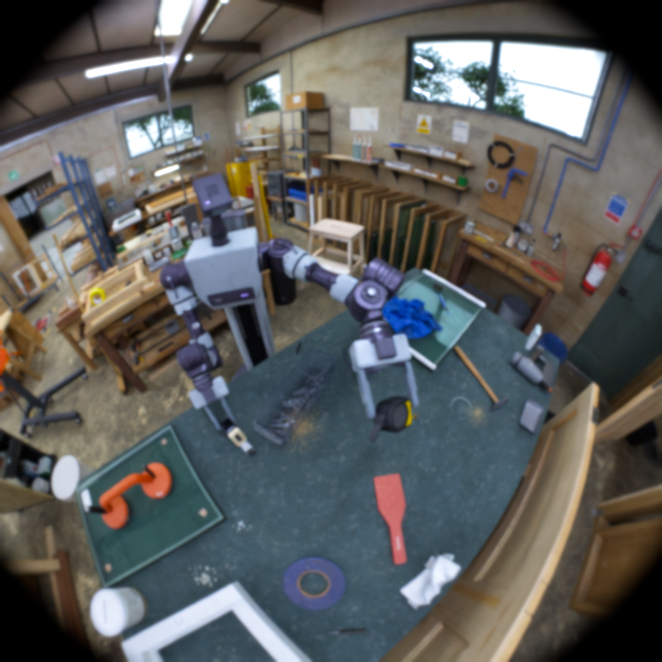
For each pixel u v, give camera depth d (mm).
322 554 459
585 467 486
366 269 535
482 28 765
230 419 659
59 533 712
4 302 2188
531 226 1570
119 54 1171
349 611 340
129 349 1738
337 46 1659
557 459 694
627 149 611
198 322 882
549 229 1466
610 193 870
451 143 1727
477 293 2334
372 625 307
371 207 2320
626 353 1232
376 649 257
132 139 3009
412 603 333
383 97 1854
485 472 584
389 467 630
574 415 774
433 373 853
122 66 1302
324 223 2322
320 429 718
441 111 1571
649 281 885
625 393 1245
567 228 1320
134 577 321
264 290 2245
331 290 788
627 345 1208
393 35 1239
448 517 507
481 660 192
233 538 473
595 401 659
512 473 563
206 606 297
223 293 870
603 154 751
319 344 952
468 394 784
